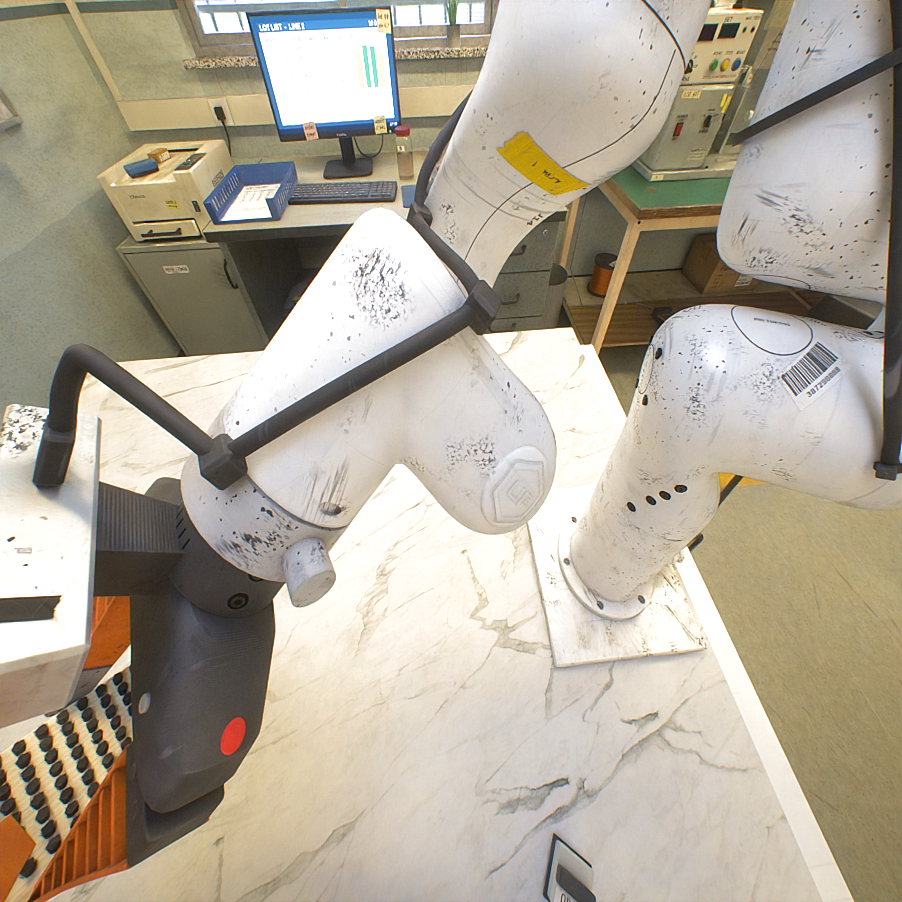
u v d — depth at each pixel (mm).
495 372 148
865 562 1229
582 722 355
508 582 437
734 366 198
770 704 1000
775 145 174
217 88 1467
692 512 262
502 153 153
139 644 142
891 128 146
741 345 199
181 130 1550
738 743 343
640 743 344
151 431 594
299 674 384
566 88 118
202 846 309
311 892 292
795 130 166
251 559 130
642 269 2185
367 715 361
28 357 1137
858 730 962
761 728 352
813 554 1249
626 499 299
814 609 1143
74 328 1286
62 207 1265
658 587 420
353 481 137
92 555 107
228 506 125
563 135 134
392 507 501
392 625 411
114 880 298
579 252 2077
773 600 1162
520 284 1406
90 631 95
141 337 1575
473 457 150
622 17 106
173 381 667
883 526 1305
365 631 407
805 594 1171
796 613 1137
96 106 1416
